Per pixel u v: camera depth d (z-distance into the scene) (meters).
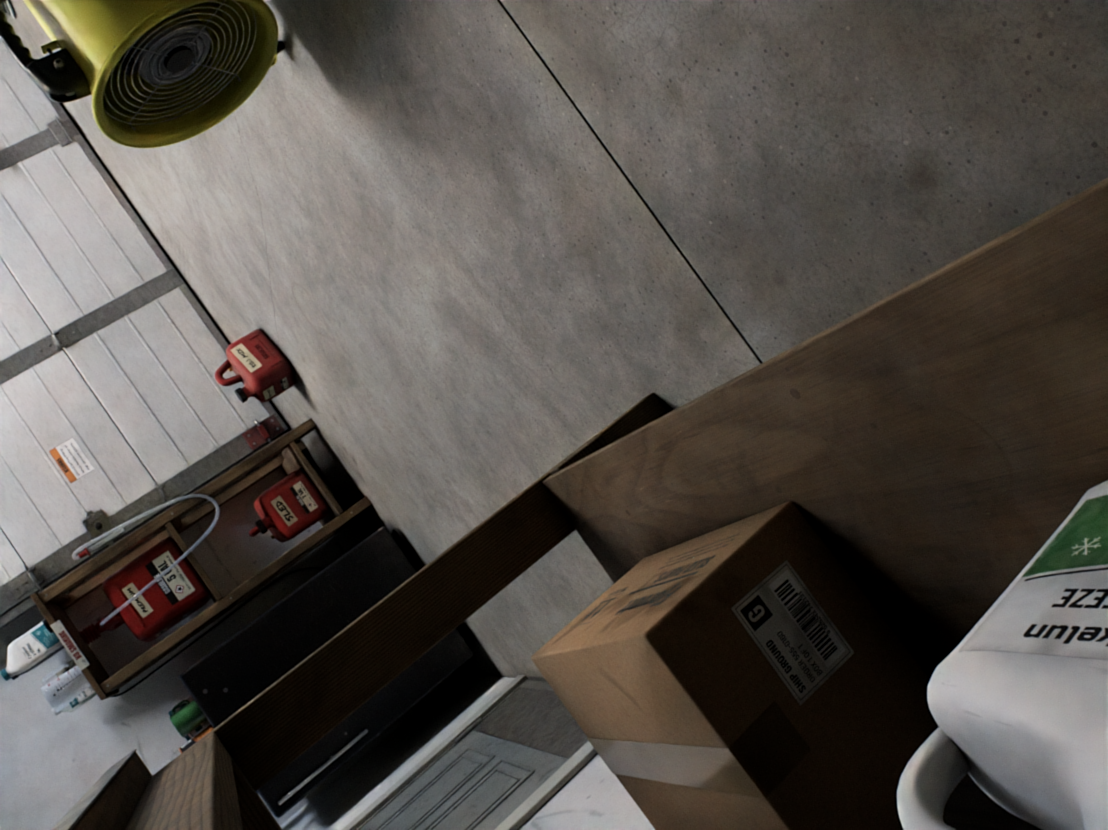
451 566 1.259
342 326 2.503
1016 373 0.592
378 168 1.772
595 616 1.042
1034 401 0.593
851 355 0.701
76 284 3.700
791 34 0.879
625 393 1.494
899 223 0.900
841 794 0.786
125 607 3.106
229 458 3.701
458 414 2.165
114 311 3.715
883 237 0.924
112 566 3.455
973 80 0.762
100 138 3.652
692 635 0.796
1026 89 0.731
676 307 1.259
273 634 3.040
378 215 1.895
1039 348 0.569
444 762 2.762
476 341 1.852
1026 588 0.516
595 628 0.973
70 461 3.526
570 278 1.435
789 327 1.104
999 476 0.650
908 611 0.817
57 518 3.462
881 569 0.815
